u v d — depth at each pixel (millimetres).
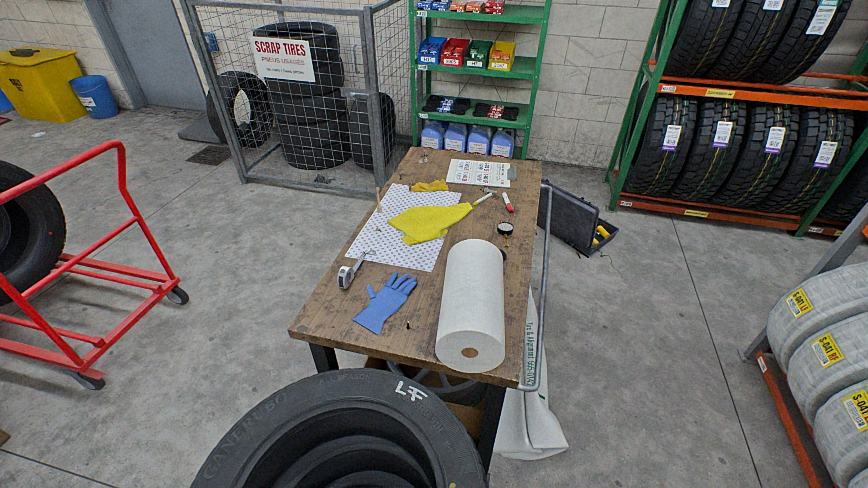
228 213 2938
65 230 2140
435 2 2700
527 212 1591
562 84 3199
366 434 1055
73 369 1734
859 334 1374
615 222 2914
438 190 1707
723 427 1753
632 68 3011
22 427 1714
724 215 2852
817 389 1446
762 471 1616
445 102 3198
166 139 3864
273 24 3125
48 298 2279
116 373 1918
